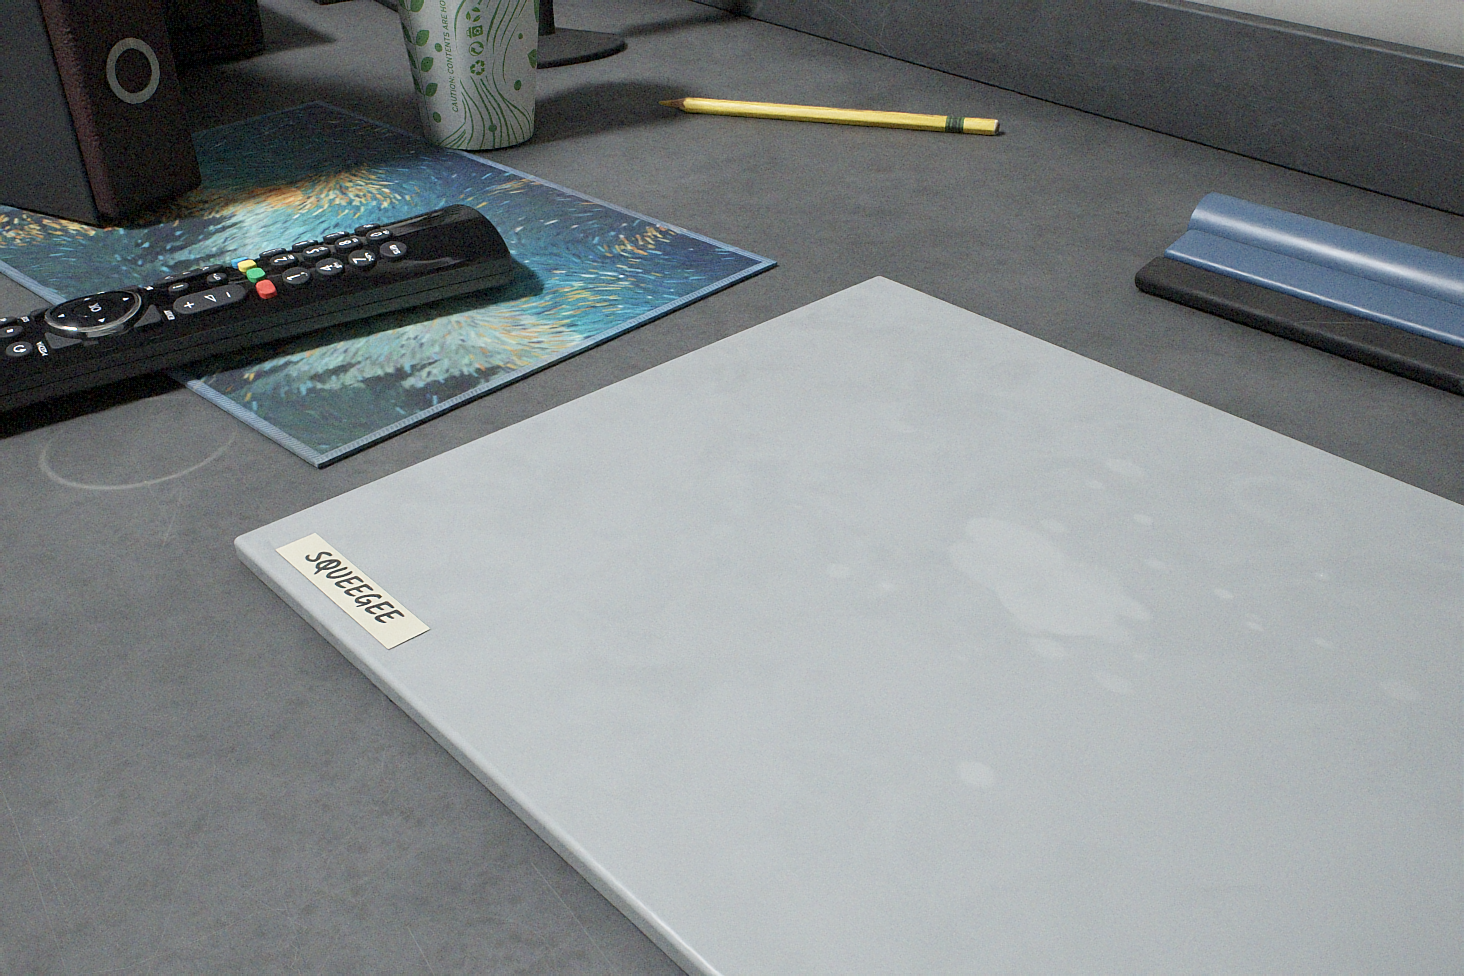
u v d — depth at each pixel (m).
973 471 0.426
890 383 0.473
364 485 0.426
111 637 0.379
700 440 0.444
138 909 0.300
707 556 0.391
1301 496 0.411
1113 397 0.462
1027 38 0.744
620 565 0.388
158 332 0.489
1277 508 0.406
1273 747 0.323
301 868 0.309
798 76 0.797
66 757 0.340
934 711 0.335
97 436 0.469
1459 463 0.440
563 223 0.614
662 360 0.508
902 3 0.802
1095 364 0.482
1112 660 0.350
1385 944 0.277
